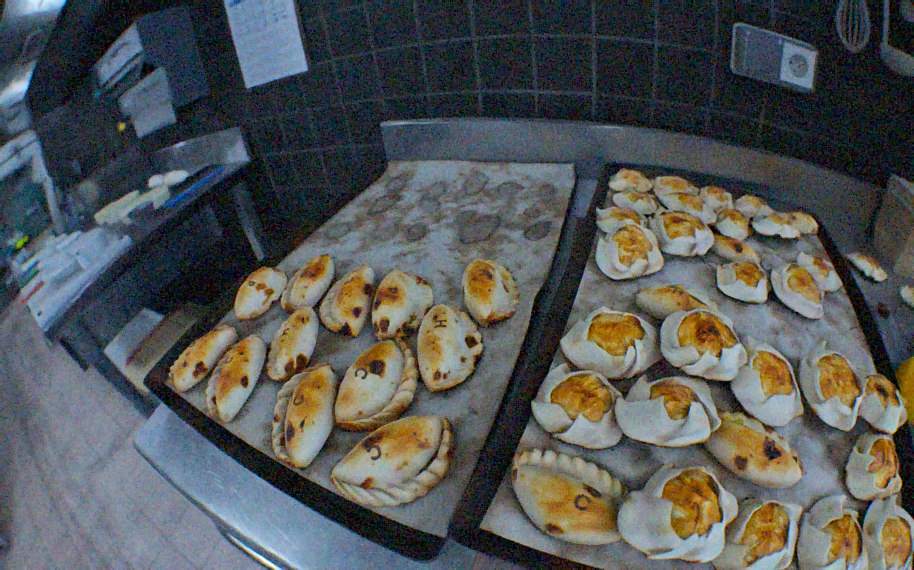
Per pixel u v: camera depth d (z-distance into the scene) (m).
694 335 0.251
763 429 0.203
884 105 0.262
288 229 1.026
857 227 0.405
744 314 0.300
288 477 0.263
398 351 0.339
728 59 0.391
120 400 1.399
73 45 0.494
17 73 0.463
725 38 0.371
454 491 0.235
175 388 0.334
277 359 0.332
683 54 0.422
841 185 0.386
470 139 0.639
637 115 0.523
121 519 0.909
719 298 0.322
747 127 0.446
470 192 0.600
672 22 0.394
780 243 0.378
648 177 0.541
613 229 0.394
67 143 1.256
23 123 0.775
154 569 0.779
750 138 0.455
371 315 0.401
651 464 0.215
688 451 0.215
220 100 0.780
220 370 0.346
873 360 0.213
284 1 0.549
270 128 0.798
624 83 0.496
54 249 0.602
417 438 0.257
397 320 0.368
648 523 0.157
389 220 0.562
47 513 0.831
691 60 0.422
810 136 0.391
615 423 0.230
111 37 0.646
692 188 0.474
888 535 0.086
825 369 0.196
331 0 0.539
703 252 0.359
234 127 0.830
